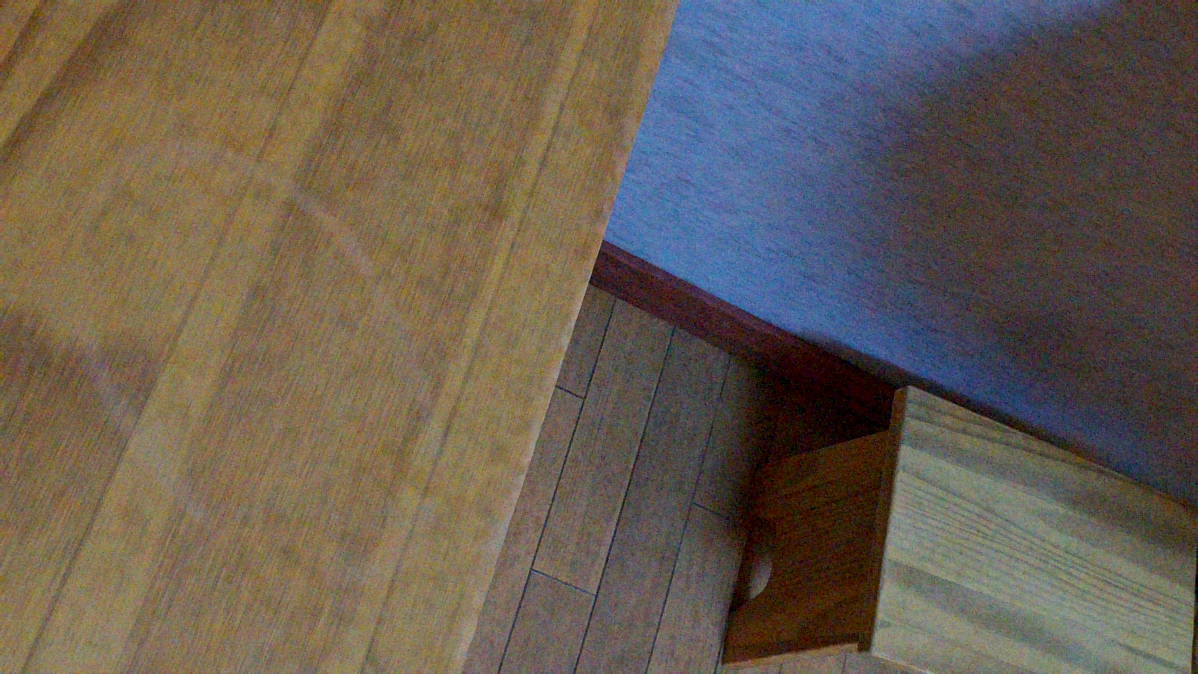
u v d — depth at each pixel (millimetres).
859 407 1334
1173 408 1169
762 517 1242
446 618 214
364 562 211
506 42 248
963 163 936
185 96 219
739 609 1219
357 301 222
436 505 218
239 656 199
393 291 225
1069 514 1079
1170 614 1096
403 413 220
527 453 228
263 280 216
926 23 819
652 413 1255
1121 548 1093
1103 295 1037
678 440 1259
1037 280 1046
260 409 210
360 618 208
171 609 197
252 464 207
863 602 1041
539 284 237
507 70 246
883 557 995
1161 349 1085
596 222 246
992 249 1025
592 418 1227
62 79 211
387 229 228
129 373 203
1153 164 876
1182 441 1220
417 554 215
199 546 201
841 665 1268
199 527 201
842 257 1102
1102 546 1085
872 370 1277
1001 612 1024
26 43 210
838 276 1133
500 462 225
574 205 245
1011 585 1035
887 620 978
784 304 1208
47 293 201
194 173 216
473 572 218
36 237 203
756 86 927
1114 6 760
